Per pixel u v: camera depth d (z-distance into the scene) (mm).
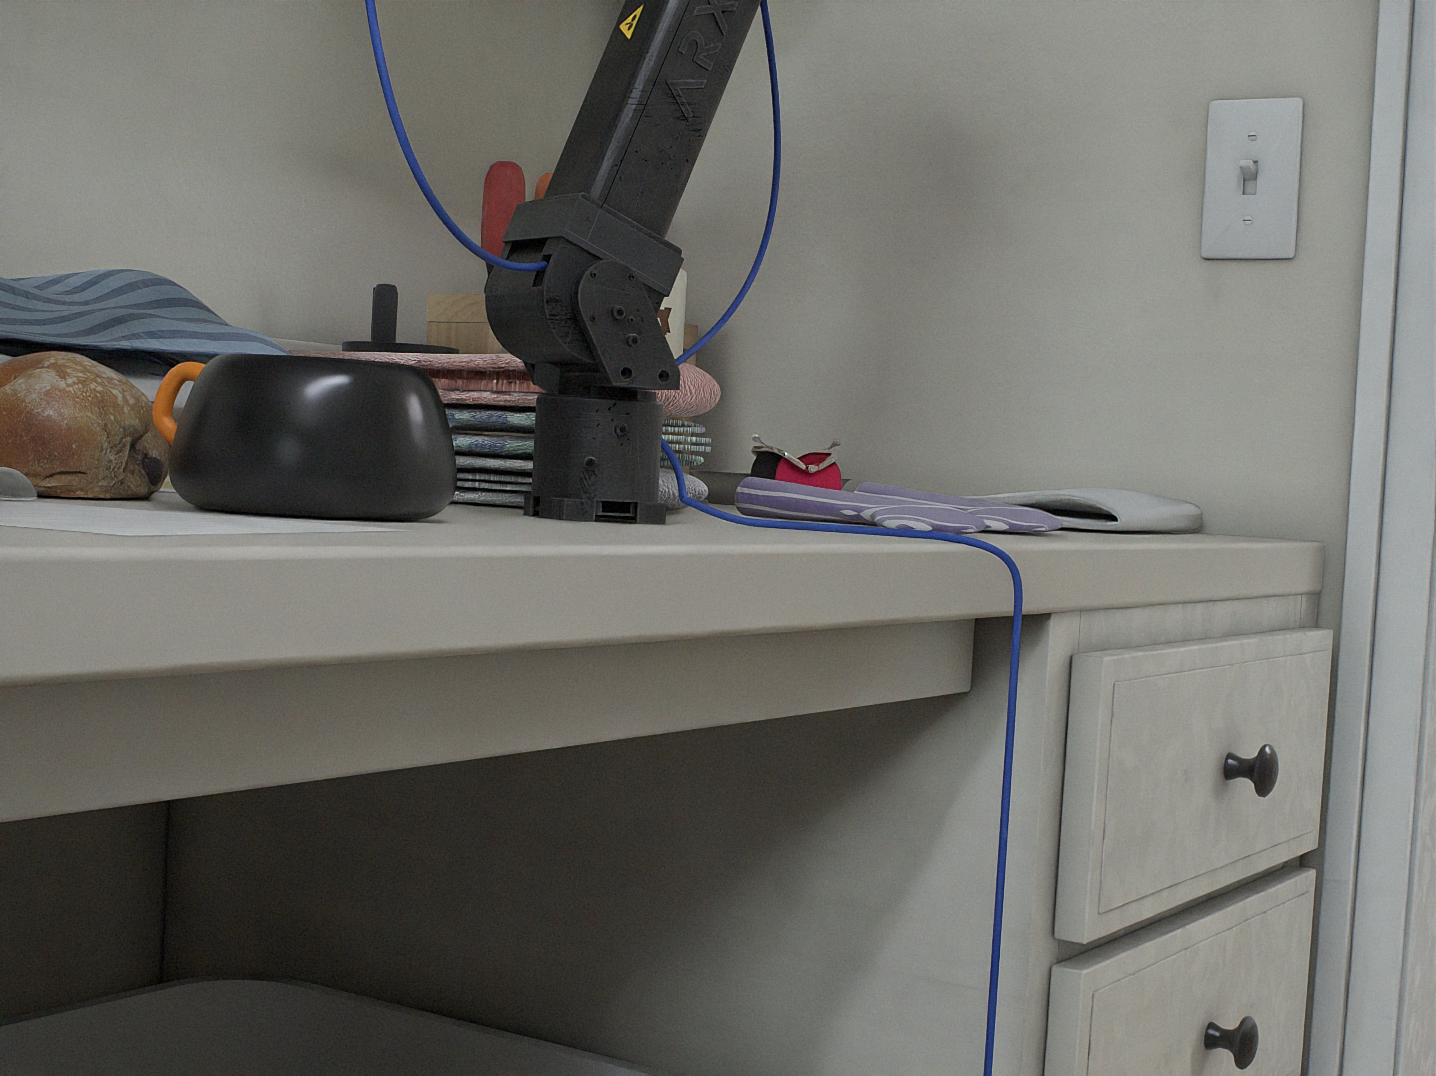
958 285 1645
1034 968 1103
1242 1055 1256
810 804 1170
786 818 1179
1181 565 1235
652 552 776
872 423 1686
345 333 1564
